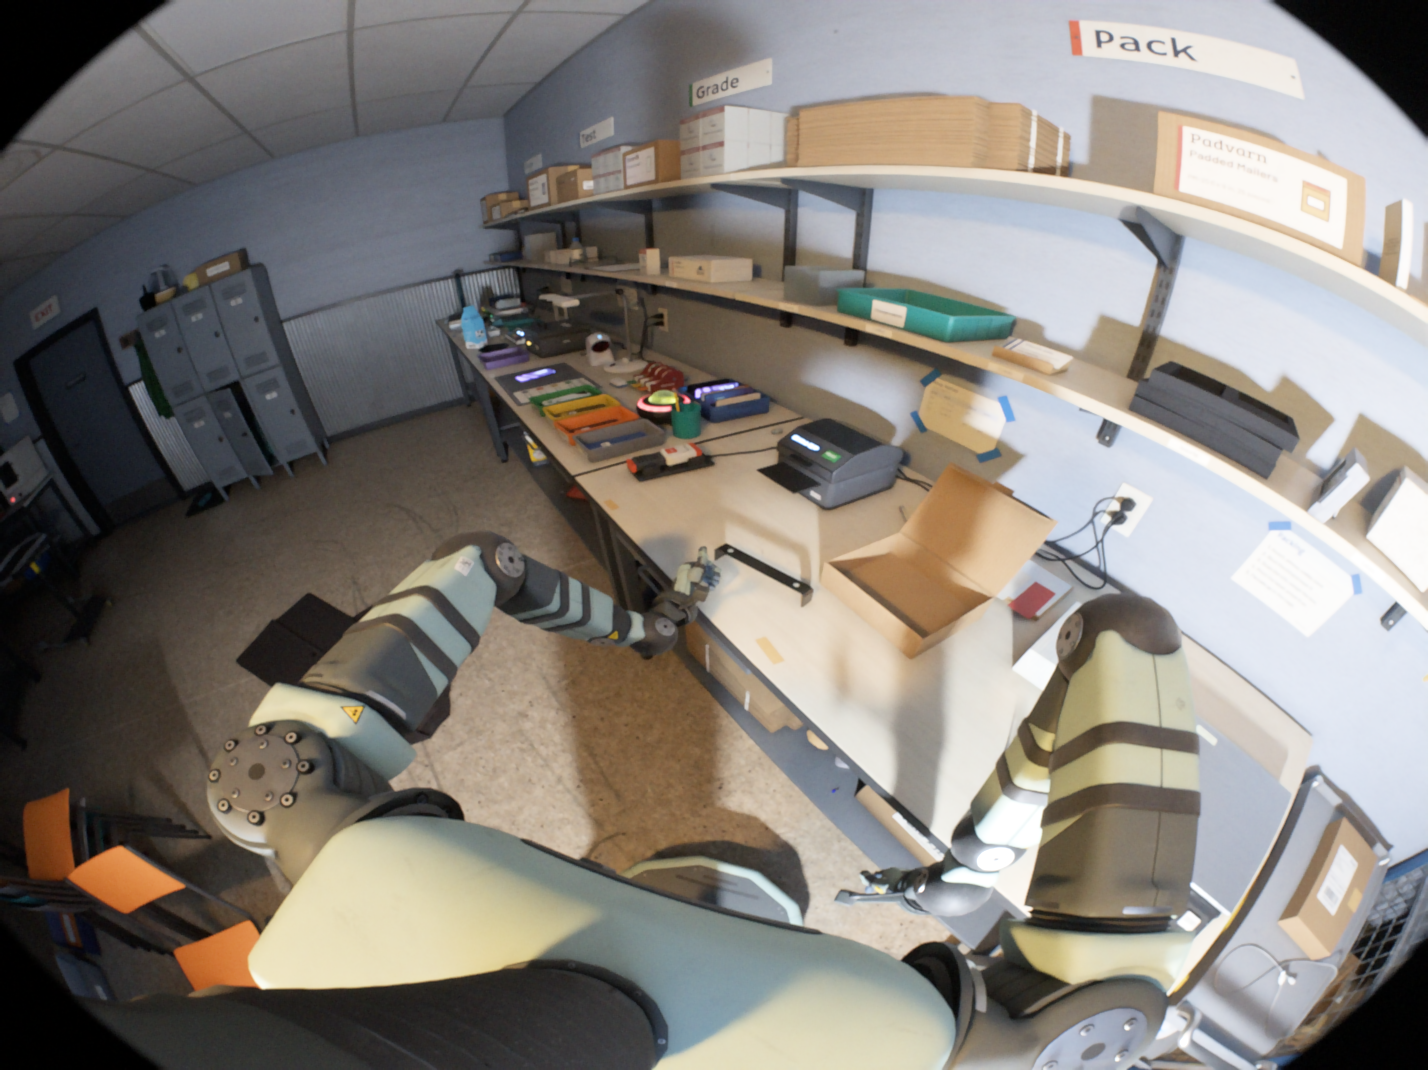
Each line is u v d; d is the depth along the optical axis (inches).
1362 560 10.95
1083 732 8.99
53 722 38.38
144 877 13.98
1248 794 16.06
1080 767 8.33
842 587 32.64
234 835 5.77
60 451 68.54
